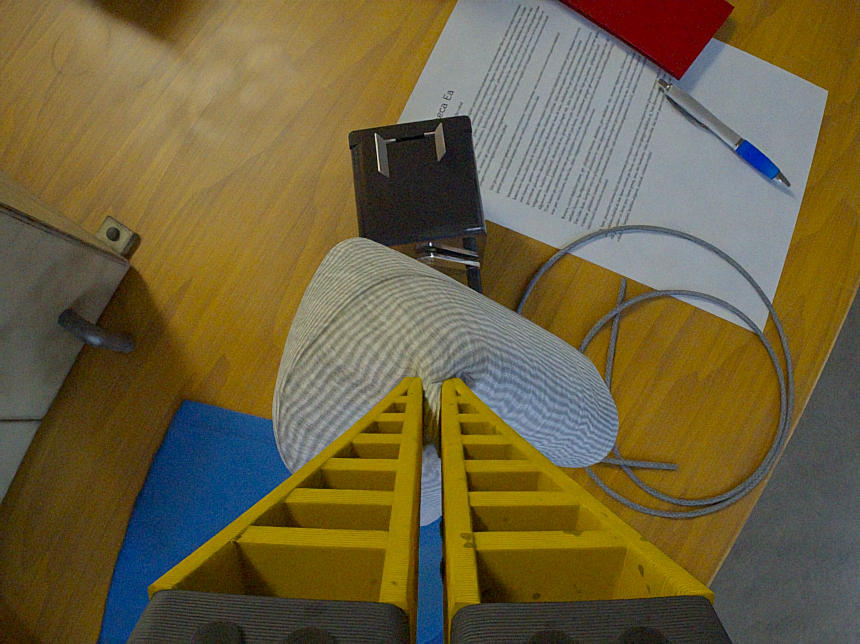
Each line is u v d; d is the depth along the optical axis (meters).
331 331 0.138
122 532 0.439
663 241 0.443
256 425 0.441
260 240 0.462
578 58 0.467
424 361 0.120
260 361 0.450
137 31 0.497
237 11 0.492
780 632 1.132
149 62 0.491
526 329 0.182
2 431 0.402
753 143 0.449
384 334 0.129
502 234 0.451
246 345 0.452
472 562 0.057
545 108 0.463
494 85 0.468
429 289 0.146
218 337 0.454
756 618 1.141
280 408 0.142
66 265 0.385
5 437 0.409
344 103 0.473
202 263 0.463
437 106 0.468
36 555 0.440
